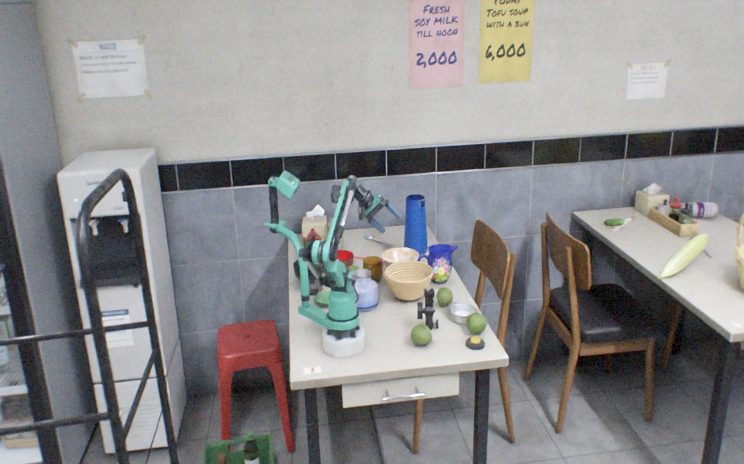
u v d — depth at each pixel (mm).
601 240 2857
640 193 3078
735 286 2327
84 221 1444
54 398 2474
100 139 2749
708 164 3177
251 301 3059
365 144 2916
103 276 2587
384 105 2874
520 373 3263
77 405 2715
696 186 3205
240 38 2705
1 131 2159
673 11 2928
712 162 3177
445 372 1920
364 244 2829
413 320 2168
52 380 2465
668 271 2400
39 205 2441
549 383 3173
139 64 2679
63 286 2637
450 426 2889
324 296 2332
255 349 2632
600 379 3190
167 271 2823
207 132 2802
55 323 2529
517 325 3302
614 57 2955
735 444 2716
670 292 2346
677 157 3142
